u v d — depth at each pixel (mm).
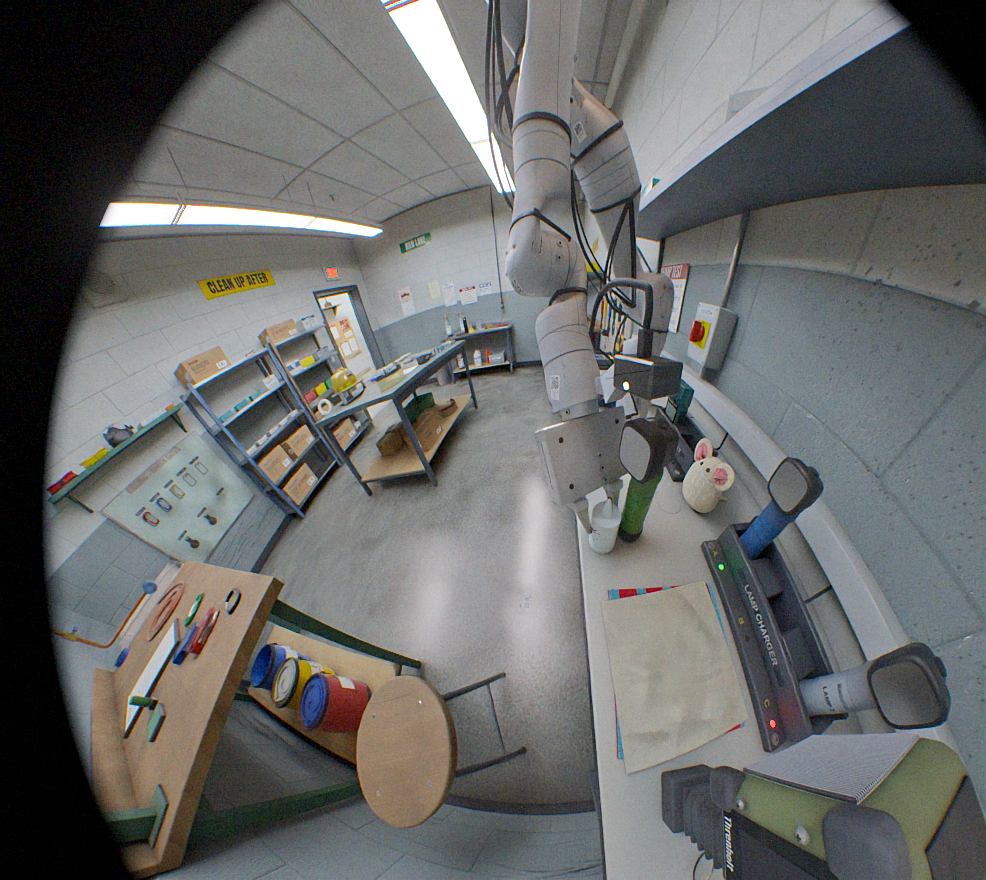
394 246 1798
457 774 347
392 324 2669
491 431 2252
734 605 245
